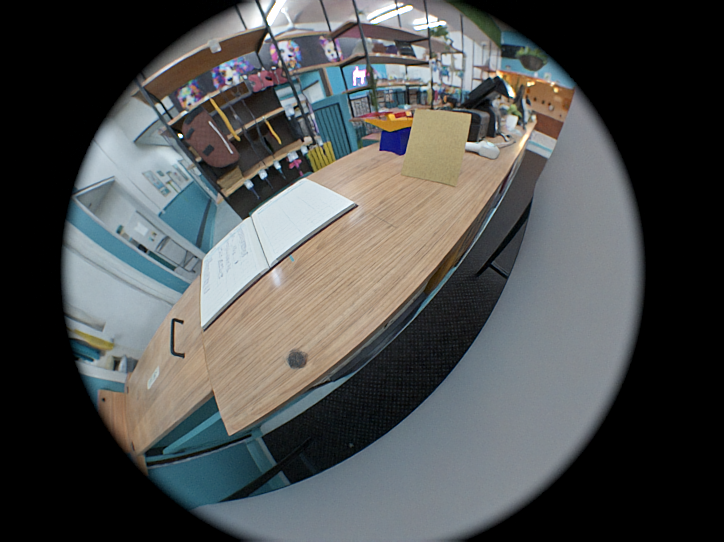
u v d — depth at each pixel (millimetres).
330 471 153
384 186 372
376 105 1142
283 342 222
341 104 1394
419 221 284
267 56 1193
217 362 224
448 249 238
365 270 255
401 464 94
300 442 726
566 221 110
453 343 888
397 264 247
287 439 744
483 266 954
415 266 238
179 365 235
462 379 168
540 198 270
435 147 309
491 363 135
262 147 1267
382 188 369
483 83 265
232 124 913
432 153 319
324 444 705
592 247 52
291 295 264
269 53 1159
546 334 78
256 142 1190
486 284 1013
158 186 1343
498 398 82
